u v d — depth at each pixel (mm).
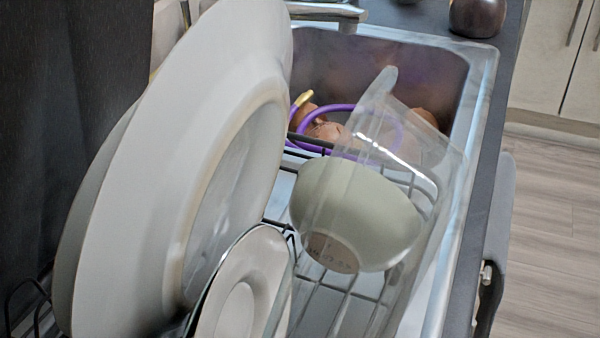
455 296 544
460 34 983
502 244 834
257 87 353
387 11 1056
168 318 361
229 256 363
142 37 466
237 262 378
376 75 1001
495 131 761
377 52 980
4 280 430
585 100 2207
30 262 453
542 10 2080
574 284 1807
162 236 314
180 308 368
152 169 295
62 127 417
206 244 372
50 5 352
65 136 425
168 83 288
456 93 947
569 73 2171
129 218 294
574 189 2170
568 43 2070
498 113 796
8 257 423
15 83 353
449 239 596
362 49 986
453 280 559
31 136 388
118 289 311
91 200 354
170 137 300
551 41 2129
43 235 454
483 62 906
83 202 349
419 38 966
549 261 1880
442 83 968
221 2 315
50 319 518
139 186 292
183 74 297
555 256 1898
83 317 299
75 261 363
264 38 370
